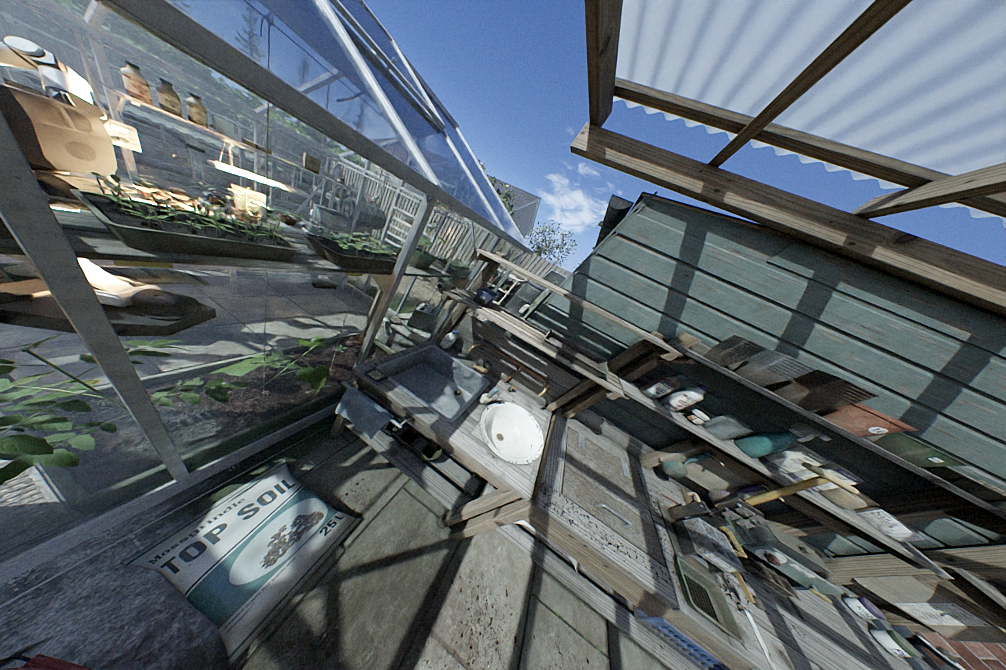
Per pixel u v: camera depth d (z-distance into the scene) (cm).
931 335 63.6
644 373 89.8
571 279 96.7
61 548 60.9
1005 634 71.6
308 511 83.5
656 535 74.3
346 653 67.4
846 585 92.1
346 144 36.9
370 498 102.7
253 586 65.5
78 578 60.1
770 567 79.7
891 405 71.4
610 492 82.0
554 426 102.9
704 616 57.9
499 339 115.3
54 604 56.2
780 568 75.0
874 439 73.1
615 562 61.1
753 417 87.5
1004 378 61.1
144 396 47.4
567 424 108.0
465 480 111.3
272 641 64.2
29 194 23.7
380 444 108.6
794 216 63.1
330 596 75.0
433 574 90.0
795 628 66.9
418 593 83.9
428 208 65.7
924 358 65.4
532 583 101.4
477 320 116.7
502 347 116.2
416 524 101.7
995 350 60.1
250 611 62.3
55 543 58.4
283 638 65.2
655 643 87.2
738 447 80.0
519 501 79.6
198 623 61.7
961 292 56.8
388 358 97.8
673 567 66.9
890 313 65.3
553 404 113.5
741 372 72.6
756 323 77.6
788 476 76.8
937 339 63.3
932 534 78.2
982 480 69.2
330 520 84.2
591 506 73.1
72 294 30.6
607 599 92.9
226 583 64.2
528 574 103.7
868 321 67.2
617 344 98.4
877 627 81.3
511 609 91.1
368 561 85.6
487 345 110.8
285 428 102.6
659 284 85.3
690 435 99.3
